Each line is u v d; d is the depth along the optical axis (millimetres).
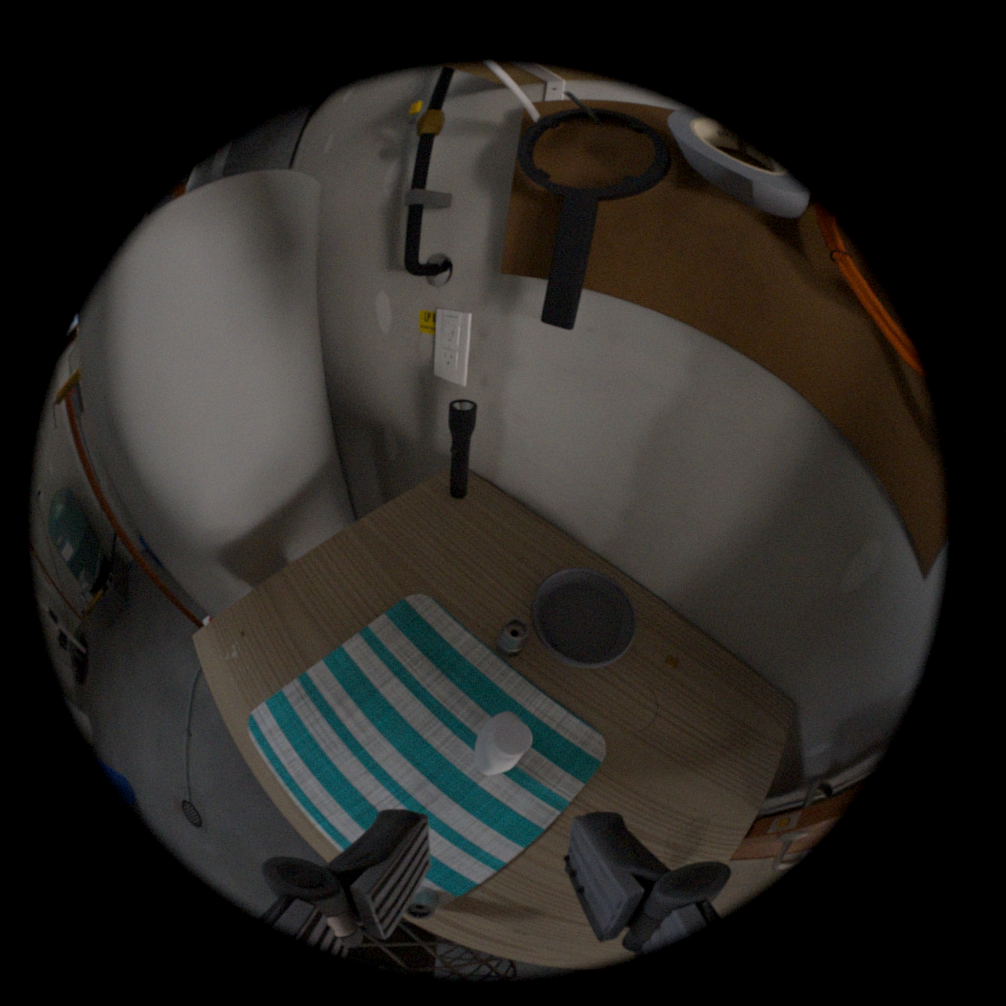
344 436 868
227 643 263
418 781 209
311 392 446
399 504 456
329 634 305
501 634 298
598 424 330
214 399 260
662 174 87
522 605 361
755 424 201
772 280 102
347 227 382
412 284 386
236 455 330
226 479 331
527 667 308
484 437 469
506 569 395
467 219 262
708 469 261
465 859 151
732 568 283
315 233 280
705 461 260
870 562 121
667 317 210
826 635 188
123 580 890
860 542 133
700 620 346
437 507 459
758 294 122
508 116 98
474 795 205
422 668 293
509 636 286
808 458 168
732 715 251
